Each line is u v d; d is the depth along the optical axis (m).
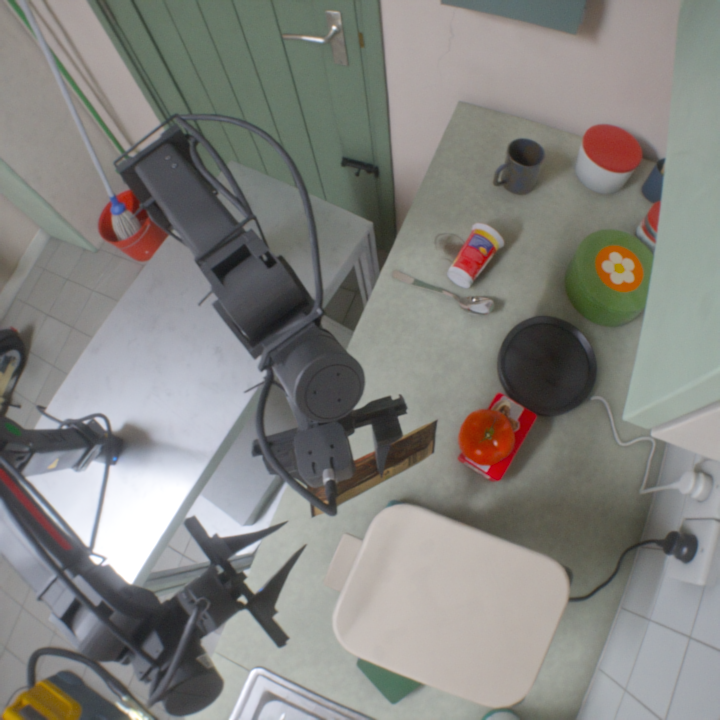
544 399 0.781
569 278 0.830
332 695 0.674
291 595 0.736
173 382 0.858
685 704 0.420
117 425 0.842
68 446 0.616
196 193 0.434
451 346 0.846
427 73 1.019
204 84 1.368
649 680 0.498
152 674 0.351
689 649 0.455
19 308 2.092
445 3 0.750
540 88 0.924
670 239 0.239
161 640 0.376
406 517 0.465
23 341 2.025
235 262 0.409
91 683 1.493
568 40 0.785
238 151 1.678
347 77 1.132
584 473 0.748
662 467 0.727
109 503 0.795
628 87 0.815
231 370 0.852
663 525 0.647
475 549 0.447
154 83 1.427
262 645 0.712
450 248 0.910
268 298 0.385
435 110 1.122
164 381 0.860
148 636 0.383
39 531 0.377
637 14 0.674
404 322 0.871
